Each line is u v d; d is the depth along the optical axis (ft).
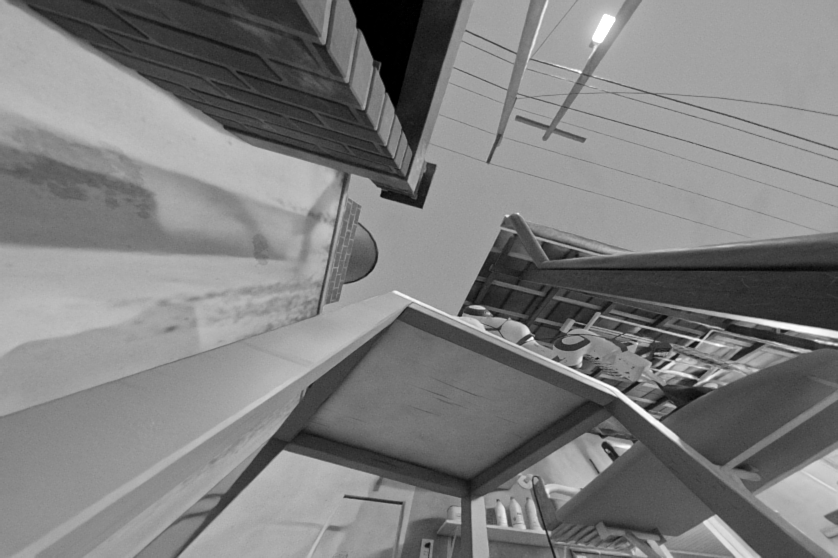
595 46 14.046
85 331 1.887
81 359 1.935
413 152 2.258
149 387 0.183
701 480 0.644
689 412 1.324
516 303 6.307
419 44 1.937
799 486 7.085
